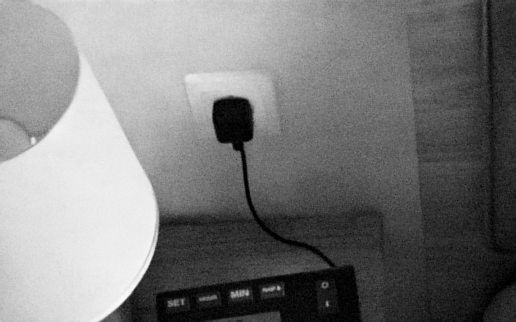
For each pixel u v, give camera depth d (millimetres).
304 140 1503
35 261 1241
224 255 1555
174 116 1480
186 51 1409
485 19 1246
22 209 1201
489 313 1534
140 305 1532
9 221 1205
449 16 1283
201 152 1521
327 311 1408
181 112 1475
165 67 1427
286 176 1547
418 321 1745
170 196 1578
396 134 1492
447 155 1424
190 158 1529
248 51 1407
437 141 1409
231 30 1386
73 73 1333
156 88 1450
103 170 1249
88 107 1218
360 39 1391
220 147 1515
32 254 1235
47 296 1270
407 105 1459
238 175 1548
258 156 1524
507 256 1545
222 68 1426
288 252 1547
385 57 1408
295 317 1417
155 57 1416
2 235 1214
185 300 1439
